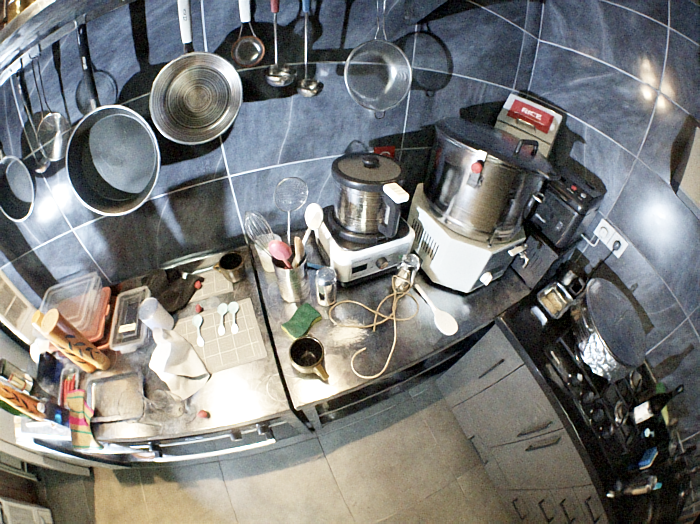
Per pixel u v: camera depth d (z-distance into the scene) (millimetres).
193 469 951
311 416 783
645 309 490
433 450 1090
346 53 558
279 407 560
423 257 851
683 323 283
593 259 754
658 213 397
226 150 641
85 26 187
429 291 825
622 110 419
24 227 413
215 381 594
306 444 1140
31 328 460
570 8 364
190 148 590
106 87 361
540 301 726
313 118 673
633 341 424
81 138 364
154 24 318
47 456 428
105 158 432
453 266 752
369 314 764
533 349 634
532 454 600
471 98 782
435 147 675
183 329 695
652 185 398
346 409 1132
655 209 408
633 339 429
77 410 415
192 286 787
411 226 874
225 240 852
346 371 636
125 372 546
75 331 436
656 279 436
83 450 502
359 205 660
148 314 605
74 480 588
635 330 449
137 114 389
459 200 644
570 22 413
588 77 496
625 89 361
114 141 423
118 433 426
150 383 558
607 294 575
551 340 647
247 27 425
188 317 728
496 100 818
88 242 599
